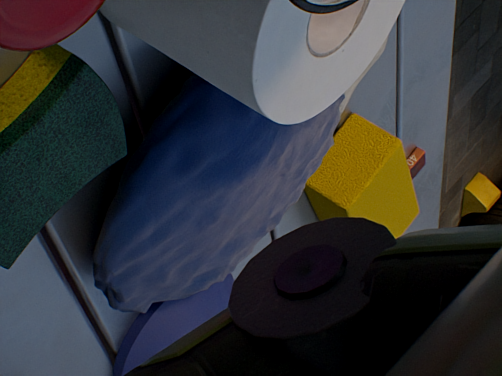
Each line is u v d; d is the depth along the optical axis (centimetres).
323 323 7.2
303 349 7.2
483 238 7.2
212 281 60.0
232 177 52.2
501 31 301.7
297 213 73.4
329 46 43.0
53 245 52.2
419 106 81.0
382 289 7.1
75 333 57.9
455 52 282.6
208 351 7.5
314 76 42.8
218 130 50.1
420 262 7.2
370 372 7.1
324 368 7.3
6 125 41.4
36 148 42.1
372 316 7.1
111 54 47.2
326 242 8.0
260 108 40.6
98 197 52.5
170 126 49.3
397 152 69.8
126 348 62.6
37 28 22.1
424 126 84.3
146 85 50.6
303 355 7.3
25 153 41.7
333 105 60.4
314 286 7.5
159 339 62.7
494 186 357.9
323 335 7.1
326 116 60.0
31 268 51.1
